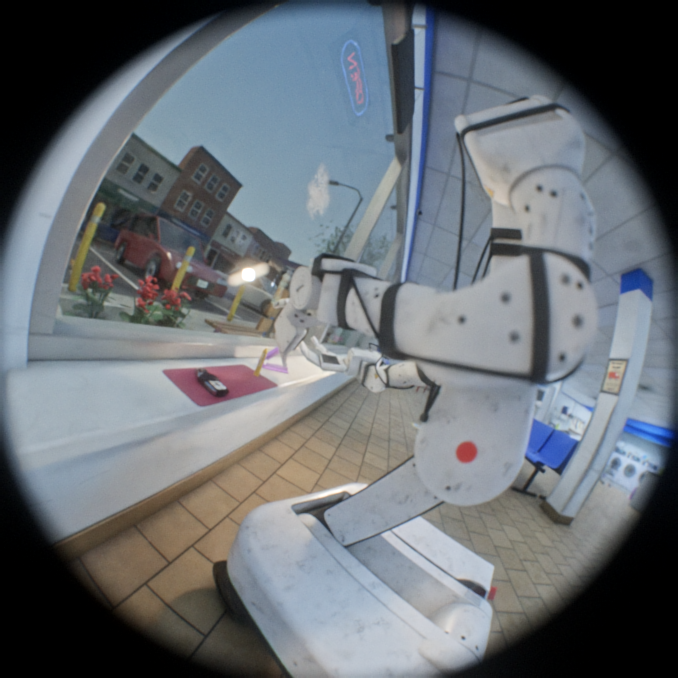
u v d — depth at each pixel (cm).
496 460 21.4
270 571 23.9
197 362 51.9
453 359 16.6
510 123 13.1
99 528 23.9
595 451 107.0
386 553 39.2
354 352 79.9
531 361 11.5
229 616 26.1
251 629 24.7
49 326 15.7
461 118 16.8
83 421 15.1
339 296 32.2
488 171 16.2
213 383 42.3
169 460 50.2
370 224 143.7
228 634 21.1
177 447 52.6
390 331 24.2
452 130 128.7
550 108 8.5
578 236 9.9
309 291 38.2
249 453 105.8
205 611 24.5
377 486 36.2
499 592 45.6
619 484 317.2
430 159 181.5
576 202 9.4
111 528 27.6
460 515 112.0
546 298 10.9
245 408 86.0
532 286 11.7
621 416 98.4
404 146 127.3
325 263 34.2
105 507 27.3
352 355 78.7
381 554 39.8
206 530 51.3
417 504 30.5
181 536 43.5
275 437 135.7
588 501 168.8
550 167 10.4
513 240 29.1
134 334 35.5
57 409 12.9
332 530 38.7
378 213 142.7
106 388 22.7
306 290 38.9
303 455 129.8
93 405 18.2
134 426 21.4
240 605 23.0
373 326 26.1
